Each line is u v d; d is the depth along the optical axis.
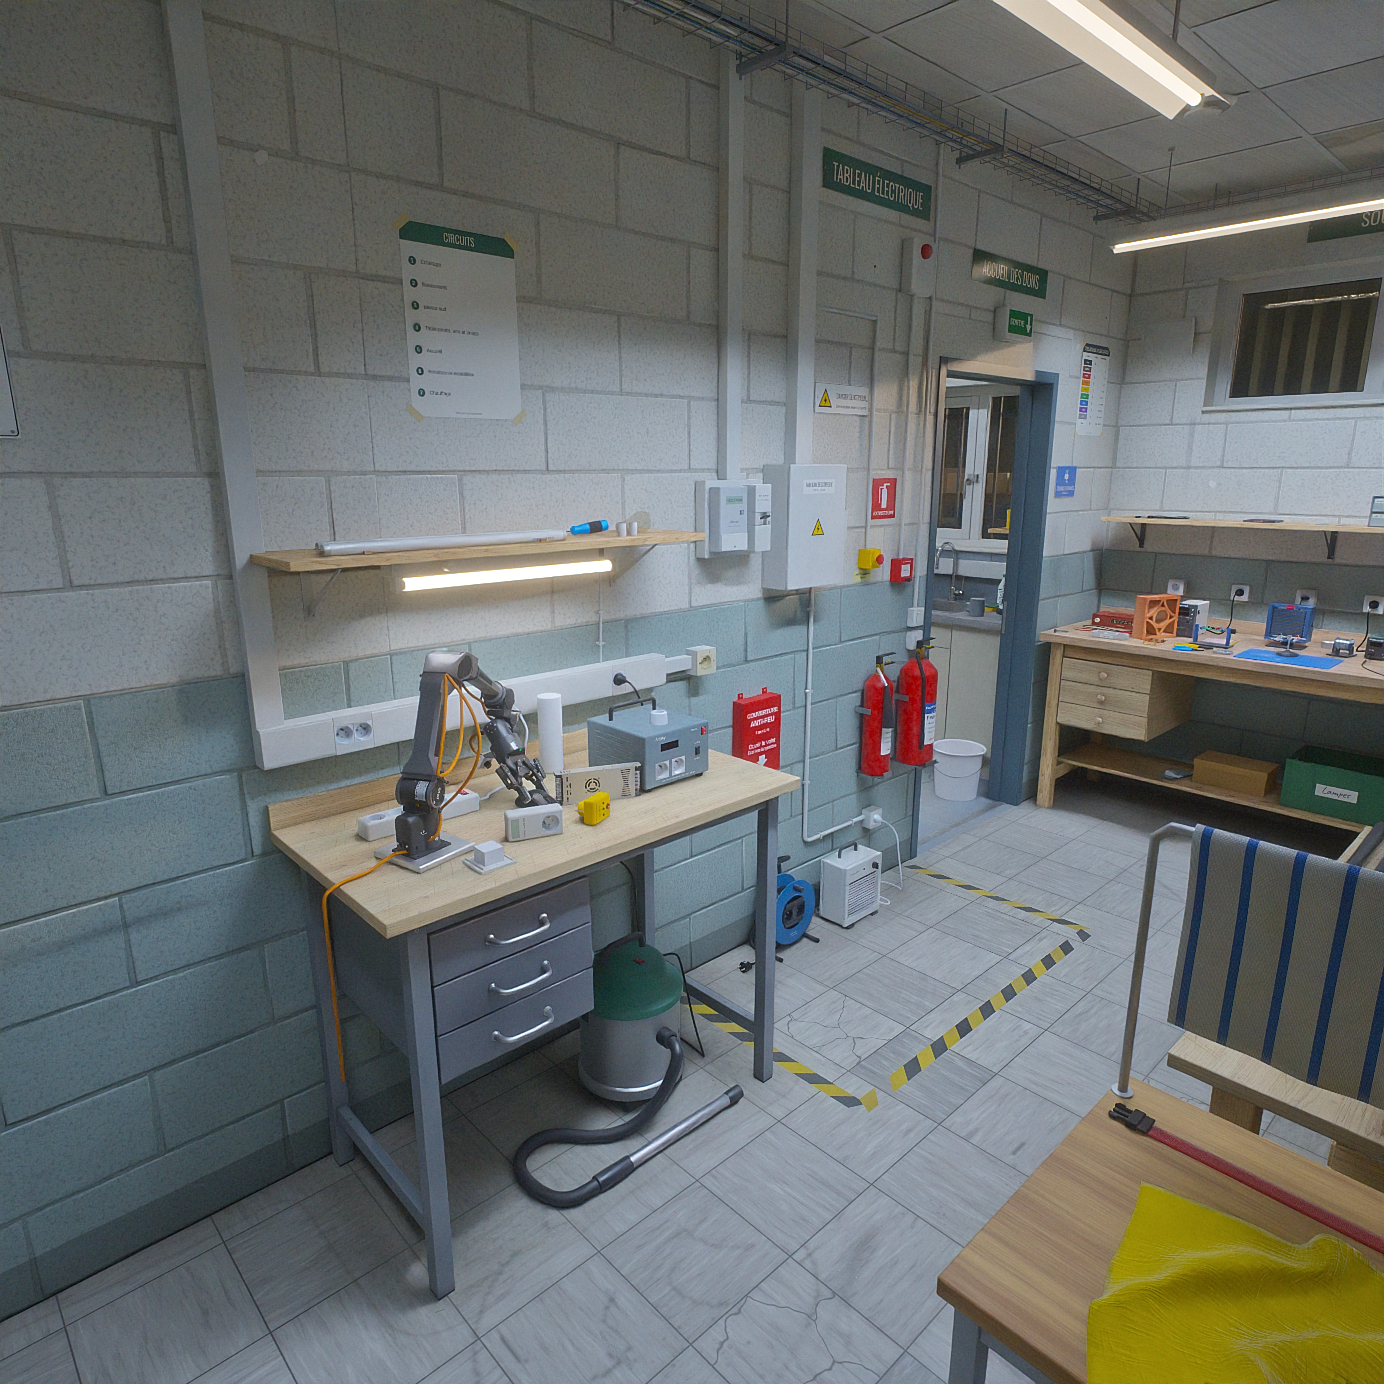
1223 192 4.106
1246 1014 1.109
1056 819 4.449
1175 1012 1.170
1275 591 4.274
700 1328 1.827
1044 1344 0.894
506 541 2.084
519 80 2.138
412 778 1.875
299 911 2.124
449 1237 1.875
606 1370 1.742
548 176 2.231
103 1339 1.806
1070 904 3.588
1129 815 4.499
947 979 3.066
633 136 2.379
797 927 3.259
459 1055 1.812
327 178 1.888
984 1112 2.435
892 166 3.109
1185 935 1.144
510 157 2.155
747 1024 2.570
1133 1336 0.896
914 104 2.848
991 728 4.867
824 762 3.440
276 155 1.819
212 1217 2.099
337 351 1.962
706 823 2.208
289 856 1.960
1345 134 3.387
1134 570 4.727
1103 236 4.225
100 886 1.828
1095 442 4.536
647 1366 1.750
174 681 1.856
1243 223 3.344
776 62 2.520
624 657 2.673
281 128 1.814
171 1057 1.981
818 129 2.766
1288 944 1.061
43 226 1.587
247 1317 1.852
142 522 1.768
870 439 3.265
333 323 1.946
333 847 1.942
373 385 2.027
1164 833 1.147
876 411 3.290
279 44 1.786
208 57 1.709
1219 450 4.348
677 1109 2.449
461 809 2.112
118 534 1.744
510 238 2.189
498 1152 2.296
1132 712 4.196
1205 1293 0.934
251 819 2.010
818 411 3.060
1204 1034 1.147
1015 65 2.798
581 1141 2.315
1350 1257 0.959
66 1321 1.844
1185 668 4.013
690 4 2.197
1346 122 3.268
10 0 1.506
